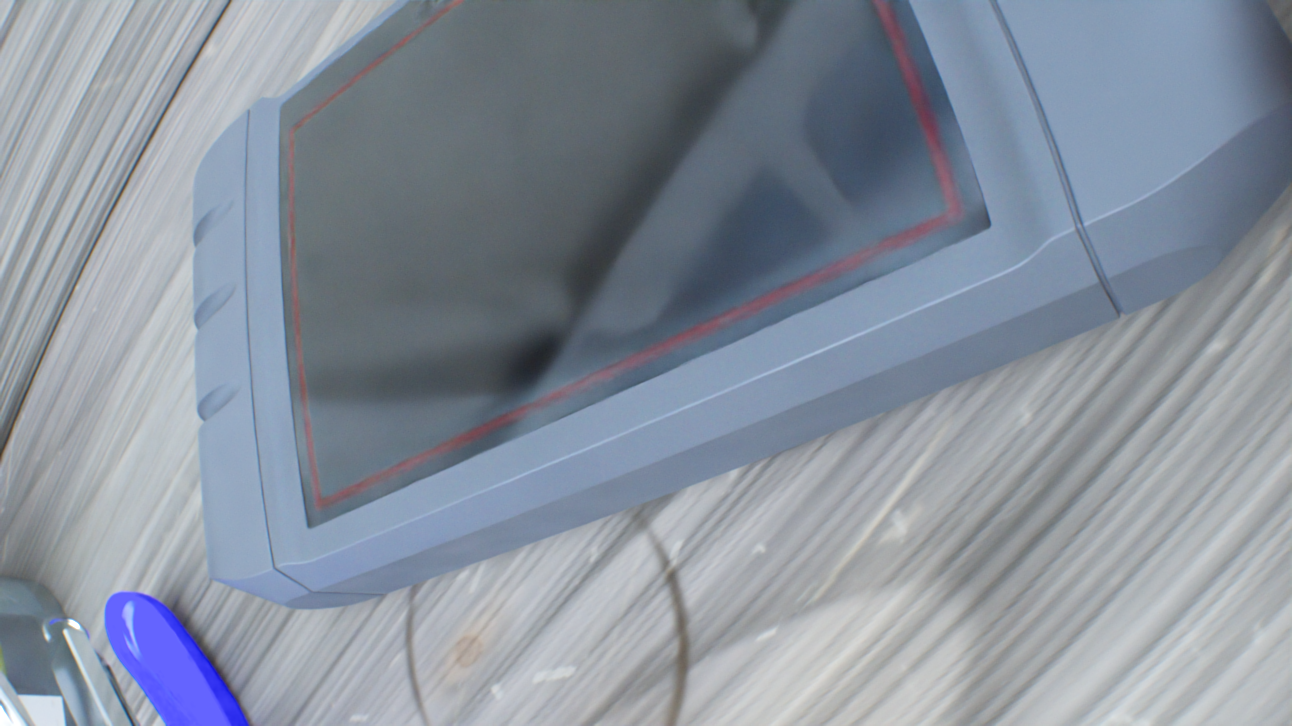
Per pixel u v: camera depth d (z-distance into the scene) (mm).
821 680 159
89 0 289
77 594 314
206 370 213
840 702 156
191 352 290
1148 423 137
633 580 184
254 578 190
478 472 161
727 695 168
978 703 144
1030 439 147
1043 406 147
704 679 171
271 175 215
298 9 295
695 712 171
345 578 186
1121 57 111
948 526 152
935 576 152
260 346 202
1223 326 133
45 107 303
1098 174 111
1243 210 112
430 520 168
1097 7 114
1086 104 113
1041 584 142
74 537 321
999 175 120
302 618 237
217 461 204
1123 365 141
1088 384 143
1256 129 103
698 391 140
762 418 141
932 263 124
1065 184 114
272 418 195
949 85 126
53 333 363
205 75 324
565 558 194
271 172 215
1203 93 105
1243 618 123
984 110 122
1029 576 143
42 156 313
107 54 306
